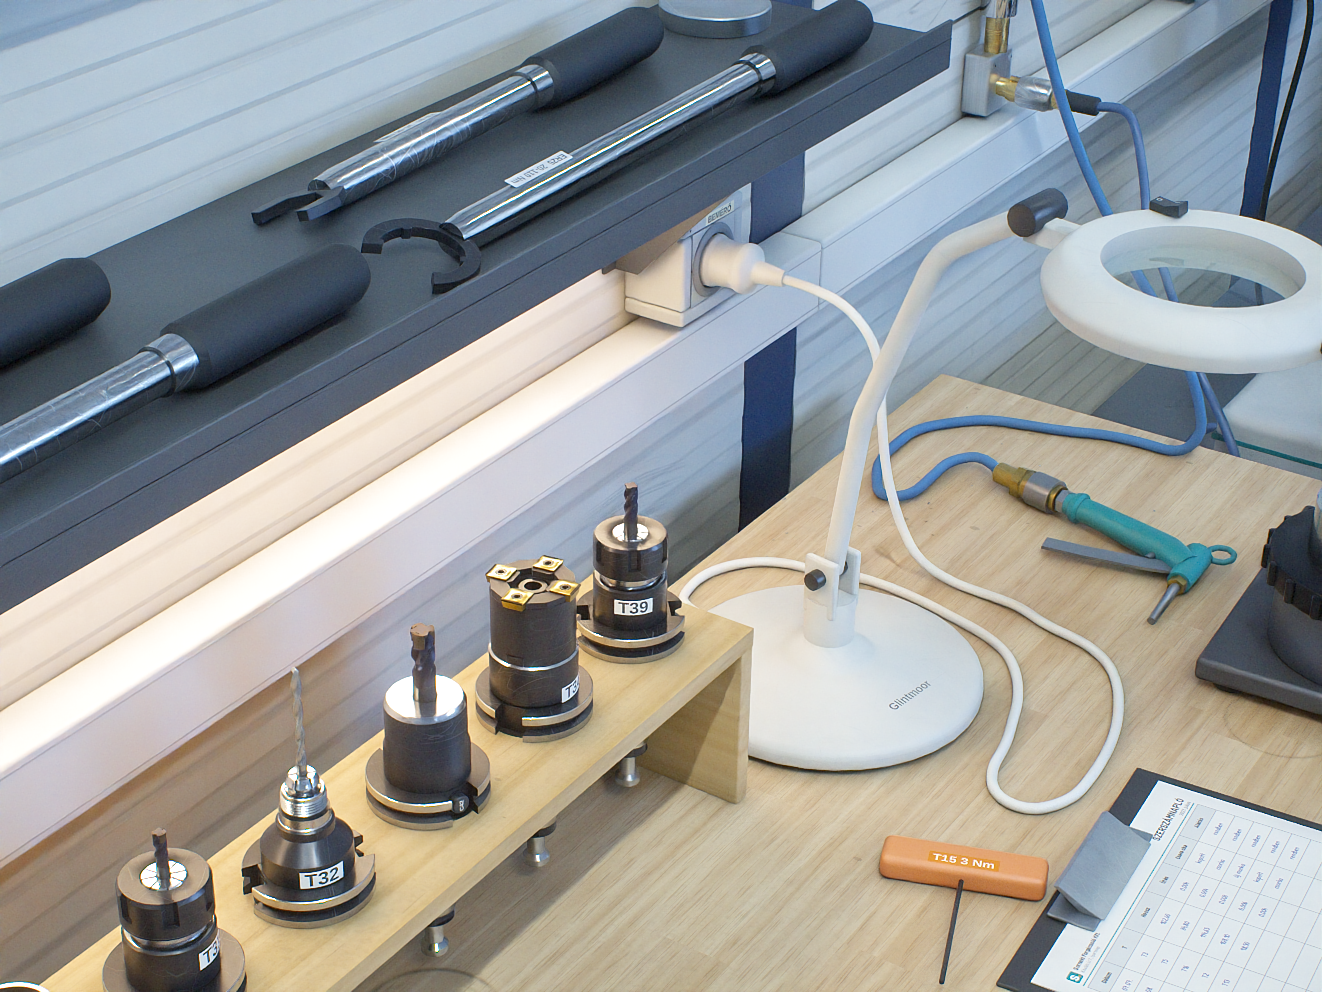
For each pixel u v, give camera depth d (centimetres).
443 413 145.5
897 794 139.6
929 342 206.9
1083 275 117.4
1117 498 172.1
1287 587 144.6
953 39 193.2
